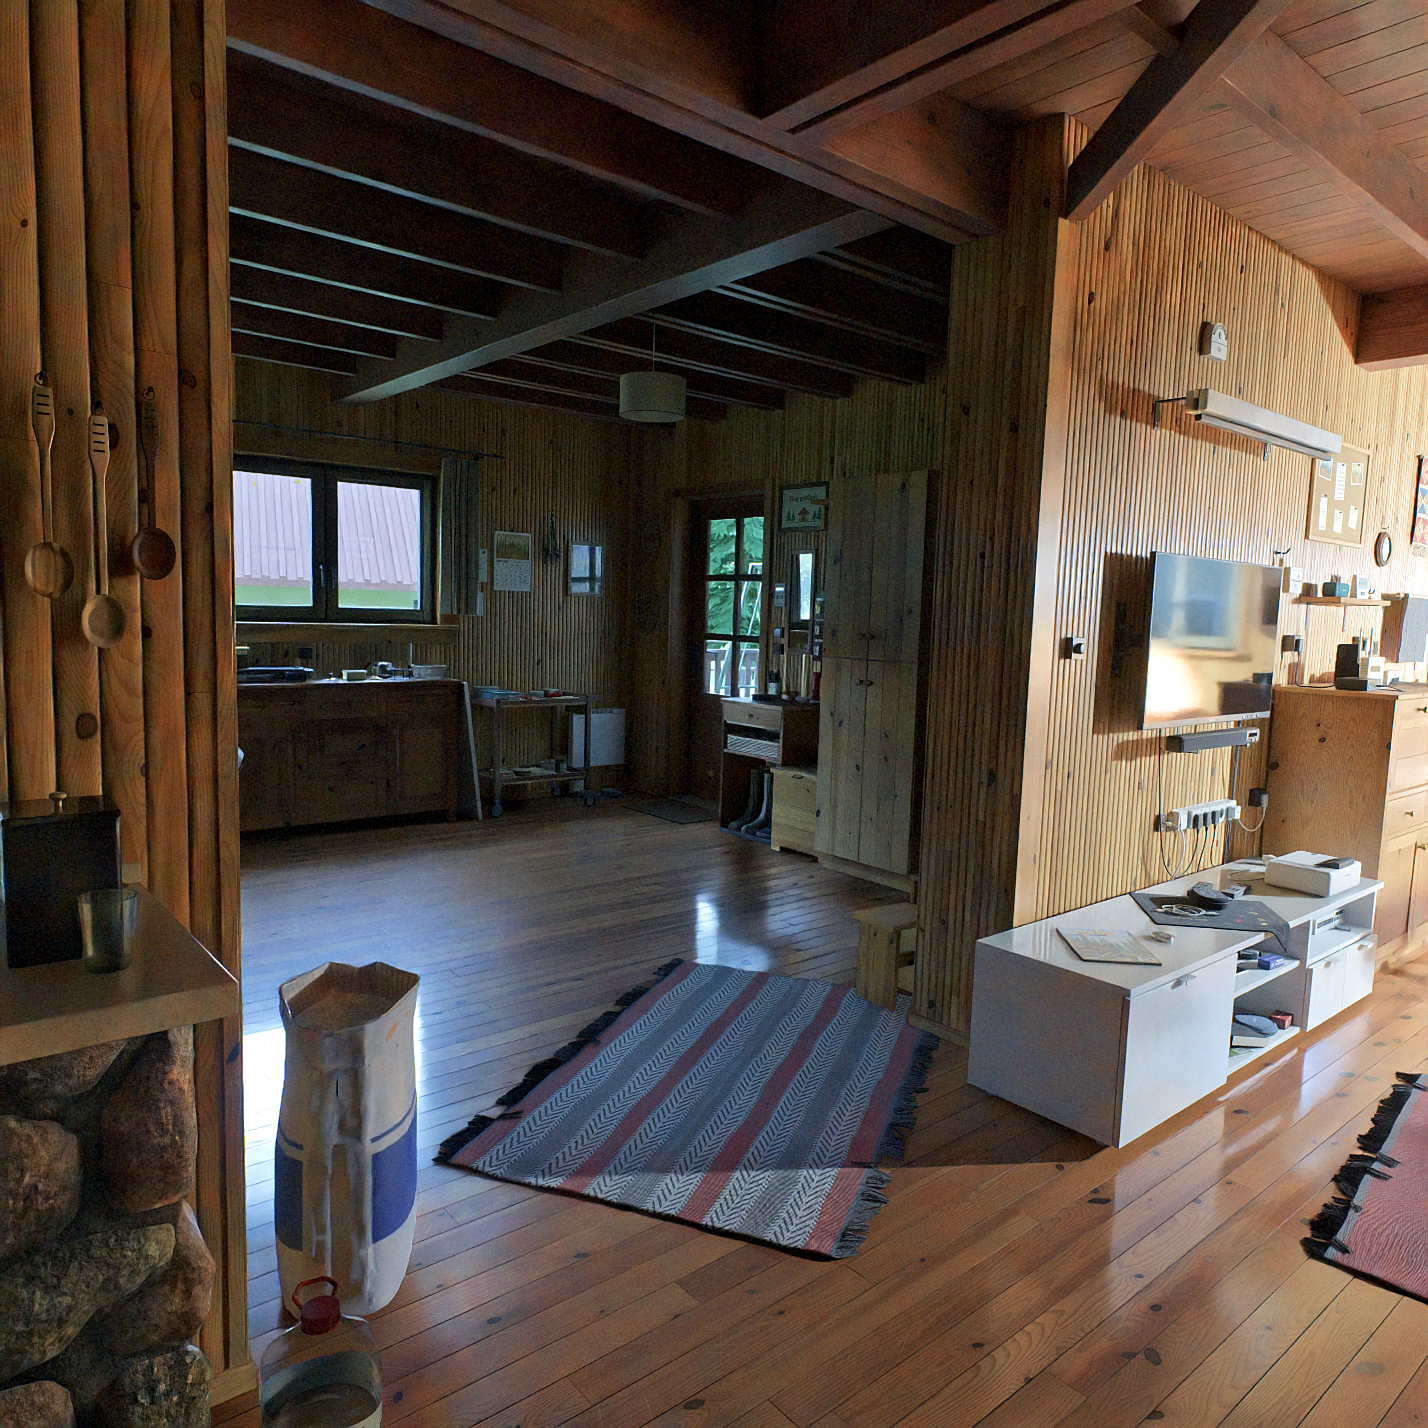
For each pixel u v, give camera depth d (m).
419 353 4.995
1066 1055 2.655
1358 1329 1.969
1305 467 4.097
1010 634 3.017
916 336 4.515
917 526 4.738
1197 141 2.966
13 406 1.394
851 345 5.007
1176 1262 2.157
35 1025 1.033
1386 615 4.872
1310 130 2.584
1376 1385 1.824
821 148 2.474
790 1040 3.198
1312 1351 1.905
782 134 2.407
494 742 6.312
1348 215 3.461
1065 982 2.648
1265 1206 2.376
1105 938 2.888
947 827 3.222
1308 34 2.413
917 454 5.443
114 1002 1.086
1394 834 3.928
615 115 2.873
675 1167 2.452
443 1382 1.761
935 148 2.732
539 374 5.694
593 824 6.267
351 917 4.297
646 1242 2.167
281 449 5.751
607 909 4.527
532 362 5.187
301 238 3.864
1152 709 3.256
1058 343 2.896
